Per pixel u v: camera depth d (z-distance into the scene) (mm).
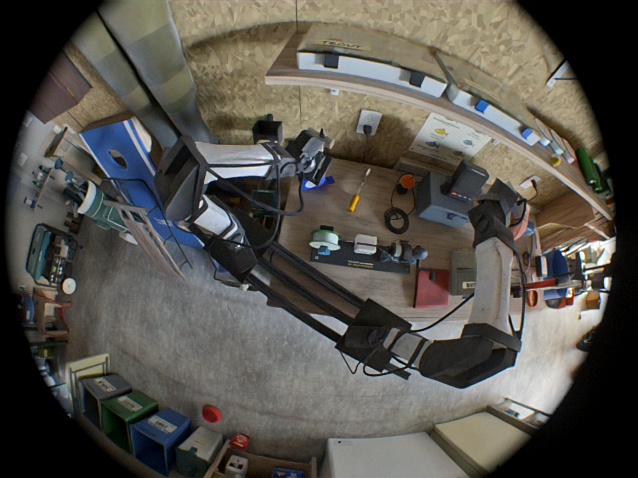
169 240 1594
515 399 1003
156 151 785
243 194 294
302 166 478
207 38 366
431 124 564
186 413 1114
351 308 644
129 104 435
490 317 186
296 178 793
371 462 745
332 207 755
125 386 1055
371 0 250
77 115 551
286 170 464
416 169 771
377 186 785
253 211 804
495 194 293
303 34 365
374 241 559
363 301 622
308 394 1250
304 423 1154
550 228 875
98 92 460
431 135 610
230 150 339
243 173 390
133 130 604
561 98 217
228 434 1077
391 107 552
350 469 690
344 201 763
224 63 459
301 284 670
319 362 1343
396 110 558
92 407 698
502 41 207
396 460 729
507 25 164
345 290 634
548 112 286
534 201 705
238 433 1078
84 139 622
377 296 656
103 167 824
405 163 755
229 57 439
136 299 1440
